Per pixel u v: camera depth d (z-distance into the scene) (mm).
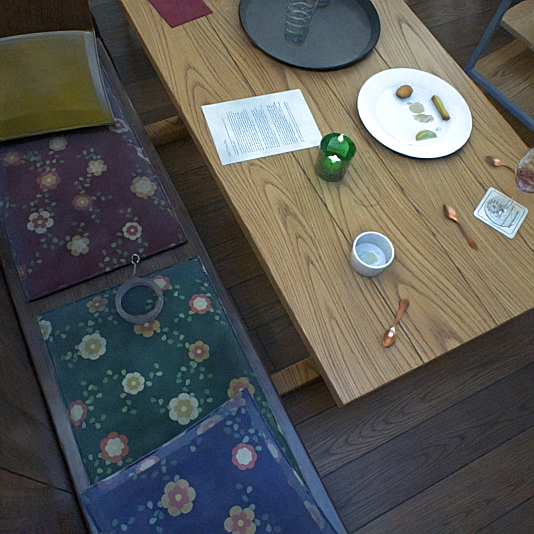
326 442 1630
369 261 1063
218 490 988
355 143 1203
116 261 1324
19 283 1303
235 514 971
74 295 1301
